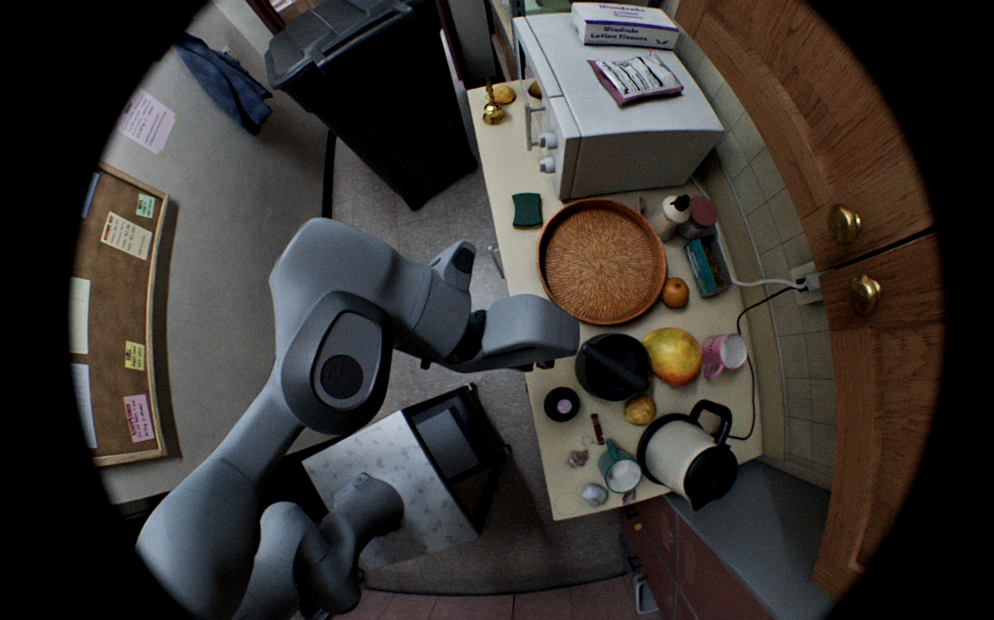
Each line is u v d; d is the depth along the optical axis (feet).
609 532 4.858
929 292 0.238
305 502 5.381
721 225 2.366
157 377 1.788
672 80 1.524
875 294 0.405
